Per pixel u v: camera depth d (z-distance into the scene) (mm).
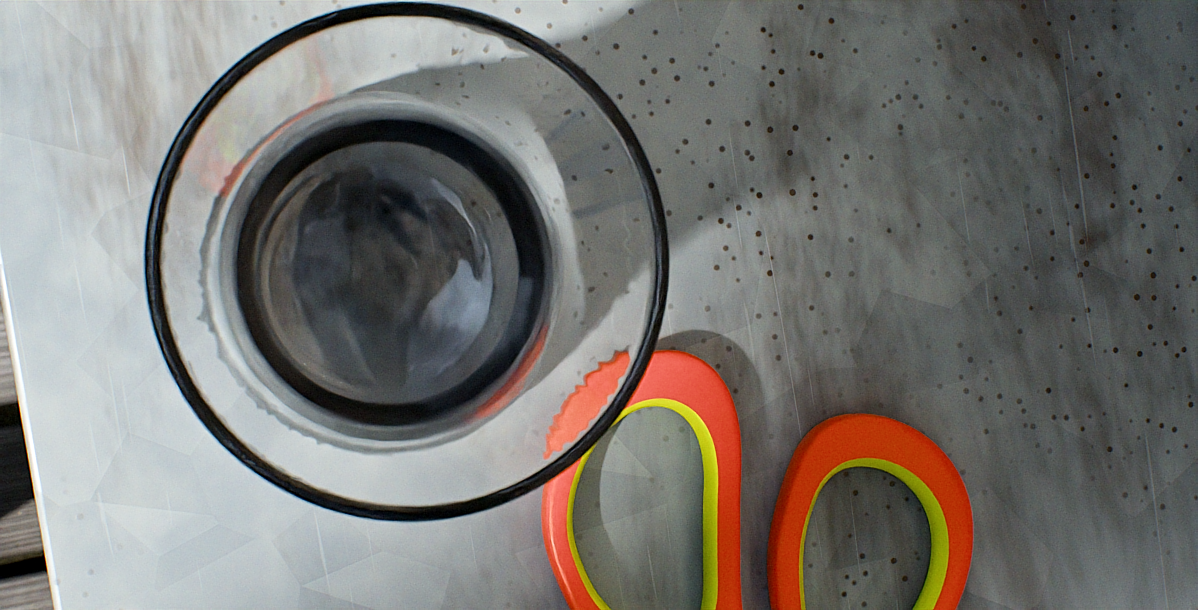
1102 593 301
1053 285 299
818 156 290
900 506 292
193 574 267
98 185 265
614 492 282
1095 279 301
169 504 266
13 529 1076
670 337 284
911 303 293
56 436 263
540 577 279
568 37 281
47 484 263
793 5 290
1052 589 299
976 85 296
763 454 287
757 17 288
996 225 297
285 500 270
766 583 287
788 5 289
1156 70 304
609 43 283
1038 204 298
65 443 263
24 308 262
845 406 290
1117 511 302
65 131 264
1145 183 303
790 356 289
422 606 275
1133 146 303
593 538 281
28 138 263
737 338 287
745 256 287
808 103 290
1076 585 300
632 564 282
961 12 296
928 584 288
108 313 265
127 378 265
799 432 289
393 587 274
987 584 296
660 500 283
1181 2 305
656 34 284
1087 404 301
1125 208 302
